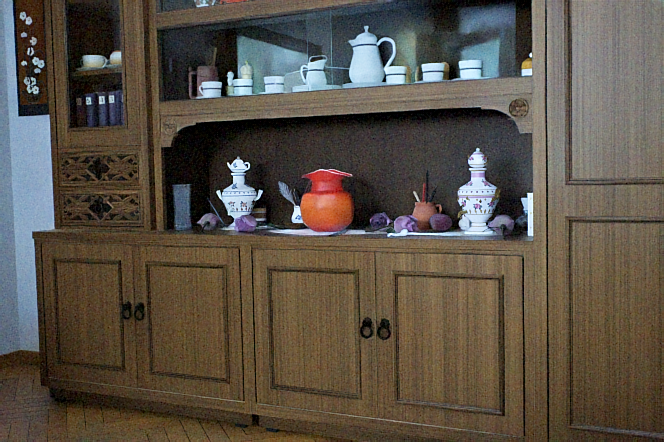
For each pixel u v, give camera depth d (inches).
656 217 80.34
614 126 81.70
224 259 104.64
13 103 143.03
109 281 113.44
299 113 103.84
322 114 102.40
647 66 79.95
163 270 109.12
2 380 133.95
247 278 103.23
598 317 83.66
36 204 142.24
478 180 96.30
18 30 139.98
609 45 81.38
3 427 108.95
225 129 123.08
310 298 99.42
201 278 106.45
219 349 105.95
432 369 92.99
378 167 112.39
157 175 114.34
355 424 97.84
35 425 109.49
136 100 113.64
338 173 106.14
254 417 106.19
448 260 91.25
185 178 119.71
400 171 110.99
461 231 100.48
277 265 101.18
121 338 112.84
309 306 99.56
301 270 99.48
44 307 119.24
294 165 118.23
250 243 102.39
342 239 96.63
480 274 89.51
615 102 81.50
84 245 115.03
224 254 104.58
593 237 83.34
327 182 103.08
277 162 119.46
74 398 119.33
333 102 101.45
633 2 80.12
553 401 86.31
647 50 79.85
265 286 102.17
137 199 114.67
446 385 92.37
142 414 113.35
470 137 106.32
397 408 95.26
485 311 89.75
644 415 82.32
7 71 143.14
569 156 83.70
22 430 107.47
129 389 113.15
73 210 120.01
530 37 102.03
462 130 106.74
